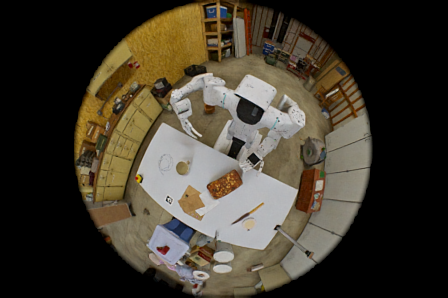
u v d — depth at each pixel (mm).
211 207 671
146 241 960
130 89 1000
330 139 1398
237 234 592
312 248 503
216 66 2360
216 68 2312
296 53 2679
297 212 1207
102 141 606
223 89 377
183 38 1121
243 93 269
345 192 558
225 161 775
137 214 1172
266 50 2715
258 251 1001
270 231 580
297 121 316
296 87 2187
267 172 1469
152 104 1393
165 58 1256
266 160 1524
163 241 552
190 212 653
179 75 2070
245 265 873
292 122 335
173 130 857
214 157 784
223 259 727
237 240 570
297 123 314
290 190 688
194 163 771
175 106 489
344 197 536
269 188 706
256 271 765
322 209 912
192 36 1237
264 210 652
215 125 1700
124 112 877
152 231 1089
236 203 681
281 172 1460
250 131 536
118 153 989
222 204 680
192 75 2208
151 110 1448
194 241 1108
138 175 681
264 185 715
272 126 373
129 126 1087
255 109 470
